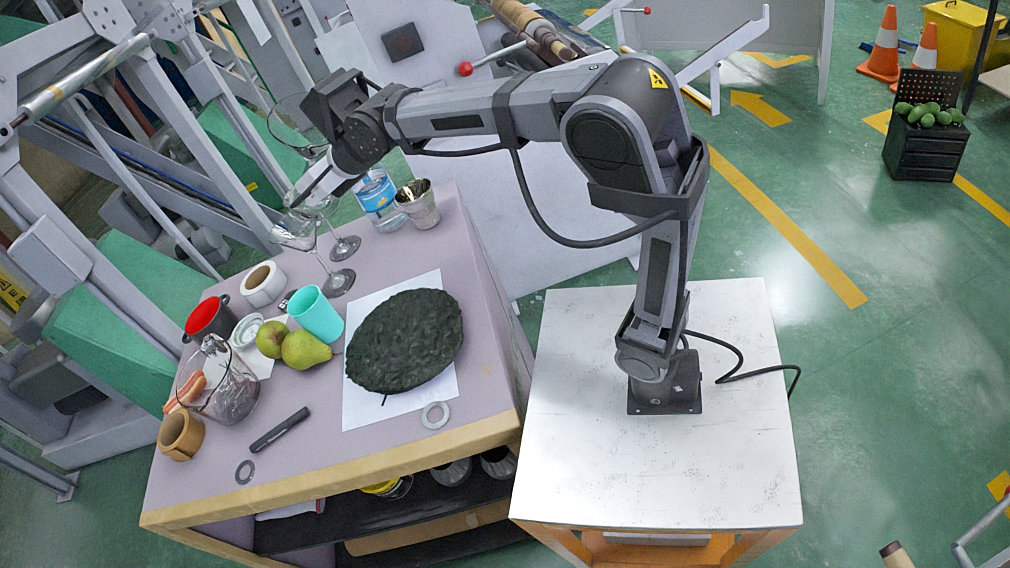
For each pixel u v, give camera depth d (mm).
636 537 829
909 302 1260
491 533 1134
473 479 897
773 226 1676
